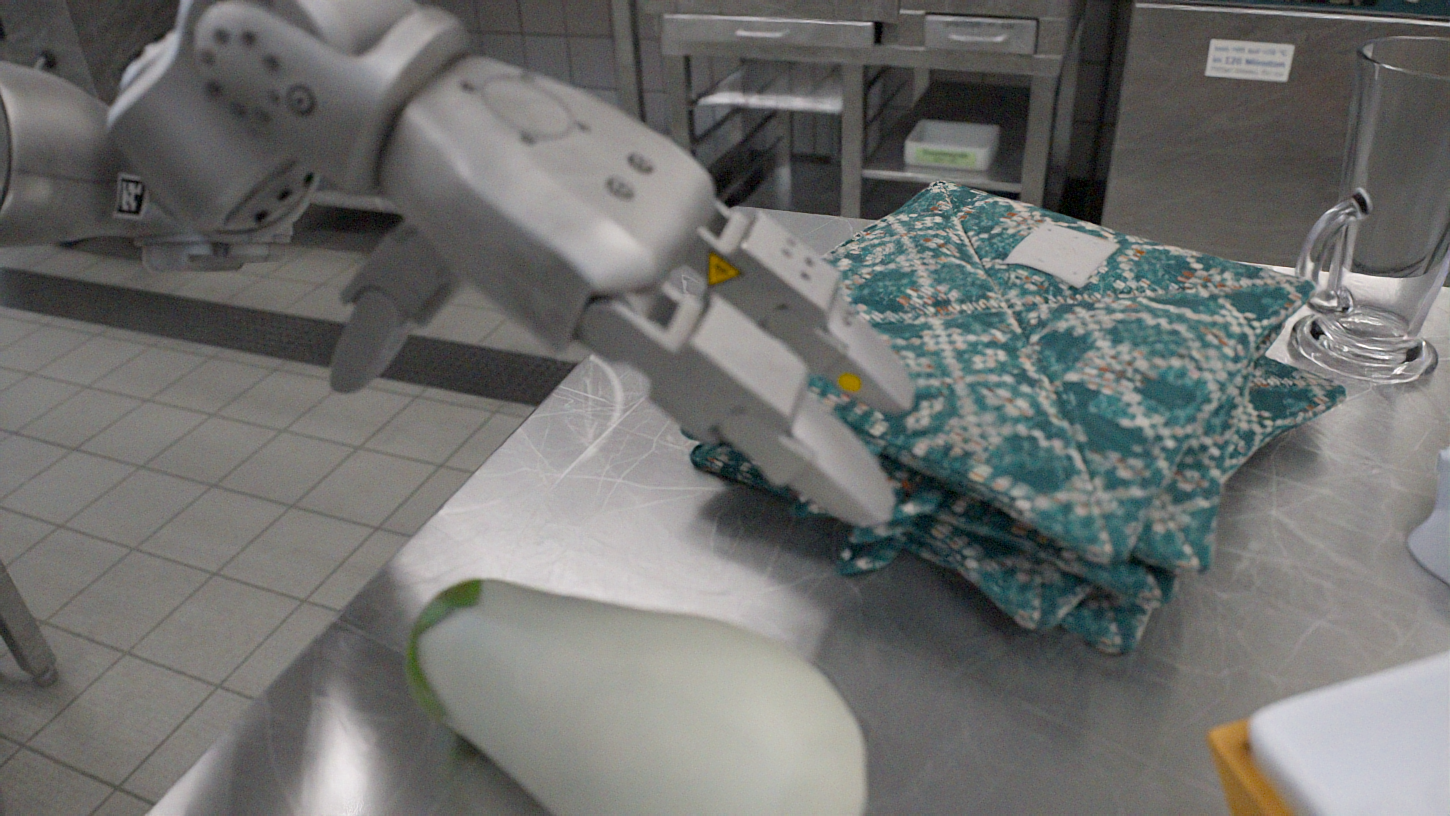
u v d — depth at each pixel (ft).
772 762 0.810
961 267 1.547
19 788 4.553
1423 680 0.912
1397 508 1.356
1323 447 1.480
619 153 0.968
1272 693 1.108
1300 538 1.317
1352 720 0.901
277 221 1.275
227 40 0.877
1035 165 6.334
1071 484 1.148
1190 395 1.276
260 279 9.125
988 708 1.116
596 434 1.602
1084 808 1.004
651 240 0.907
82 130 1.166
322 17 0.876
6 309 8.914
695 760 0.810
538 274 0.877
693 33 6.473
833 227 2.228
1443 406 1.551
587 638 0.931
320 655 1.230
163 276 9.308
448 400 7.229
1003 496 1.155
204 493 6.433
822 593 1.281
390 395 7.325
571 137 0.945
